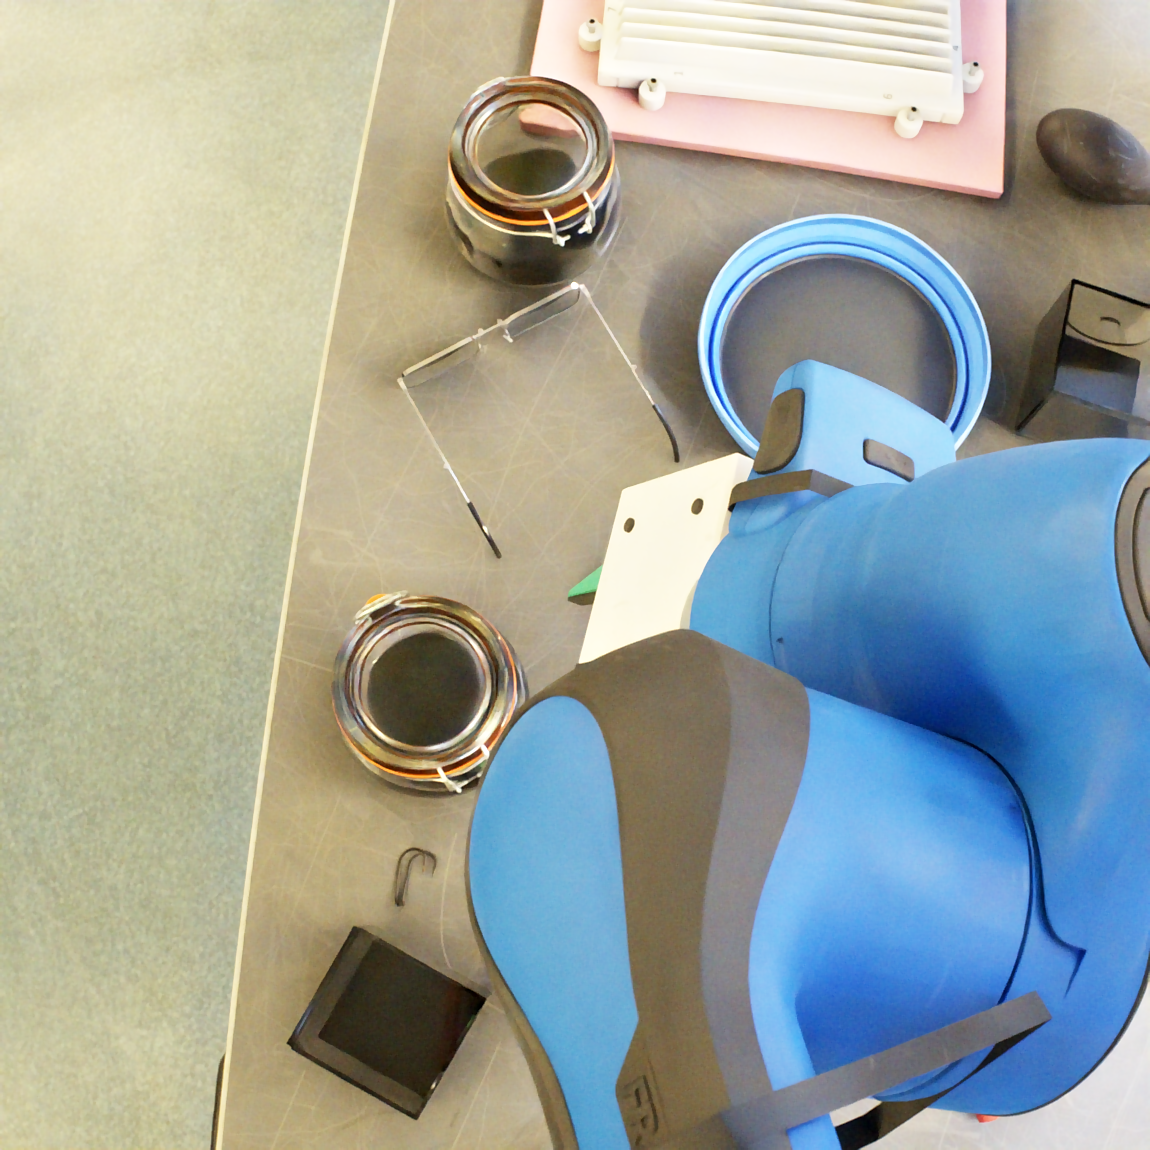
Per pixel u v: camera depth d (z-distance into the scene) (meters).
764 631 0.433
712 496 0.523
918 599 0.373
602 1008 0.296
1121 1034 0.356
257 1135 0.818
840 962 0.315
